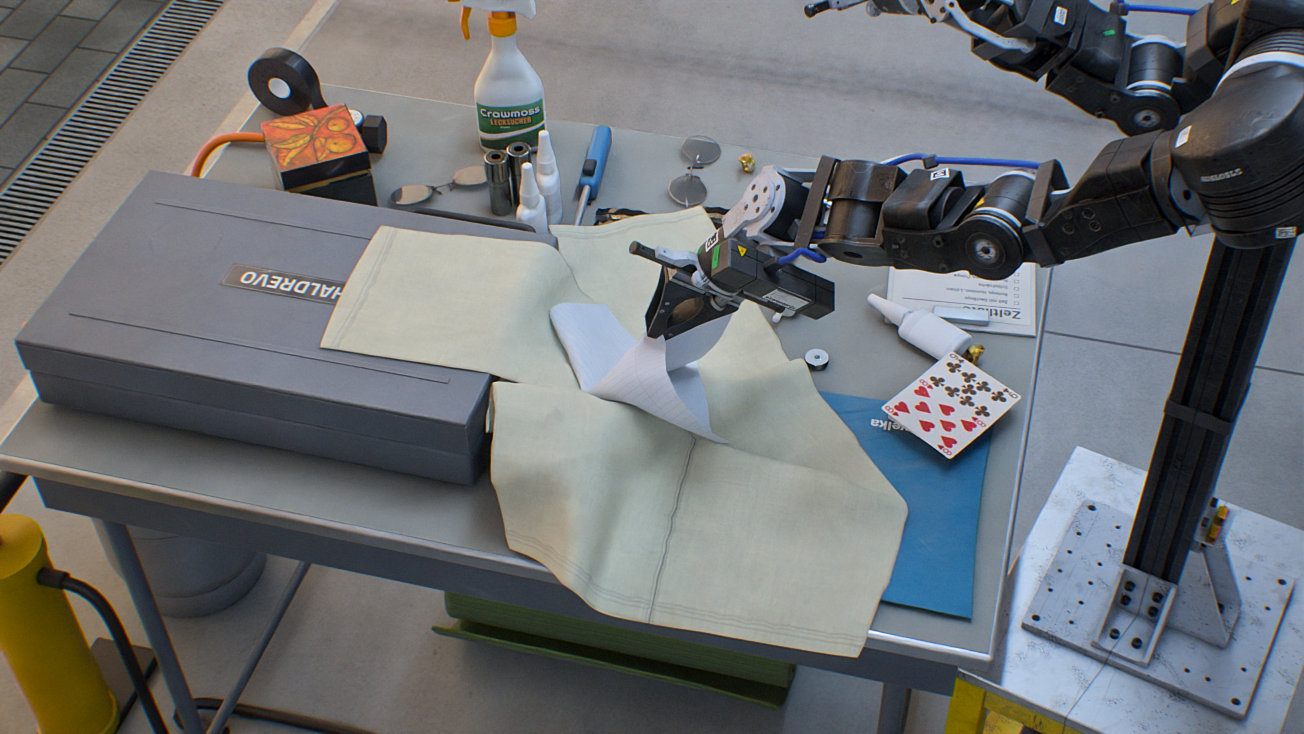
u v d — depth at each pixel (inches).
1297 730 86.65
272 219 67.87
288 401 61.19
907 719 87.26
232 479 62.86
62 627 79.83
